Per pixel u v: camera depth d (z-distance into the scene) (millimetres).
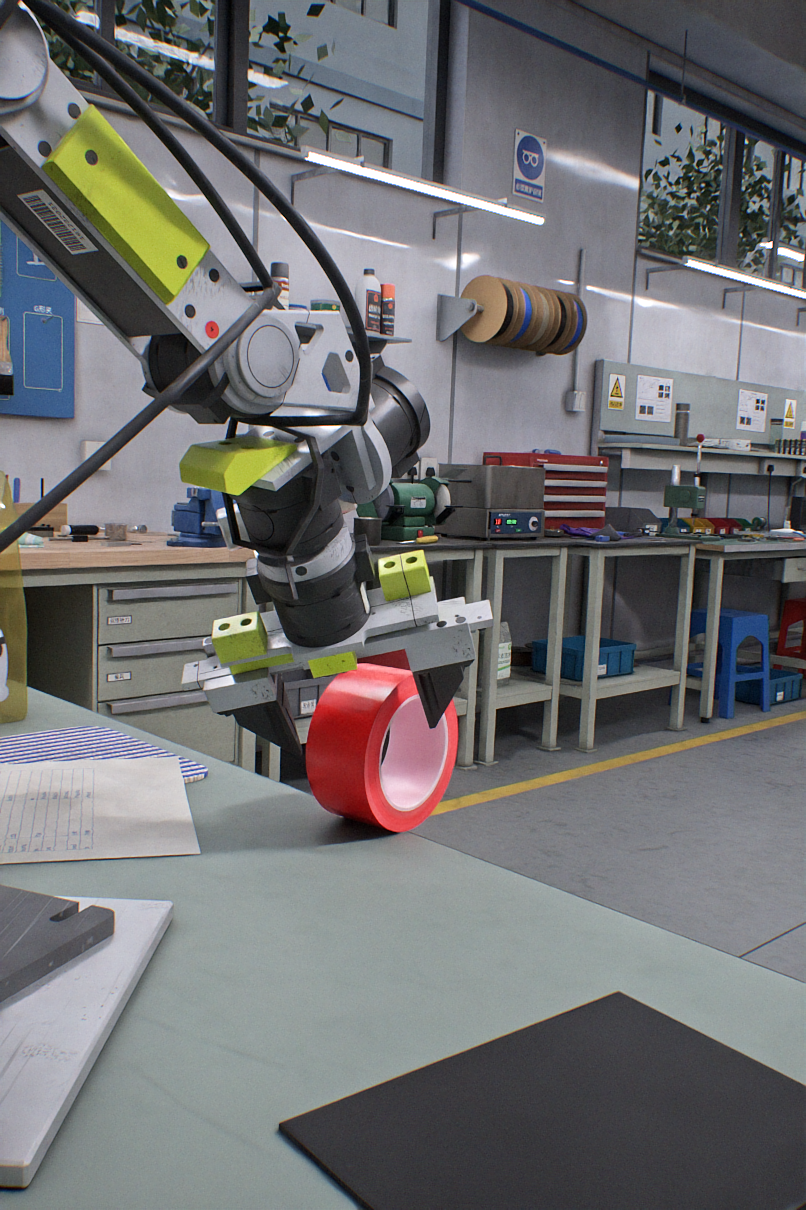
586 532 4441
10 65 456
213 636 680
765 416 6151
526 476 4104
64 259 546
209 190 526
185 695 2960
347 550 660
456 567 4554
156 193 519
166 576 2888
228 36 3792
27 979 503
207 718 3047
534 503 4153
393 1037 493
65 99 486
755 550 4854
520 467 4081
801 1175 401
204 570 2966
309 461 616
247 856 711
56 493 456
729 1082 461
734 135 5914
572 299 4574
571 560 5063
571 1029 500
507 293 4309
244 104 3827
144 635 2881
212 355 516
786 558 5447
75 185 489
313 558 645
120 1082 449
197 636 3207
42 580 2656
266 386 574
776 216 6299
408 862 712
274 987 535
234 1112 431
